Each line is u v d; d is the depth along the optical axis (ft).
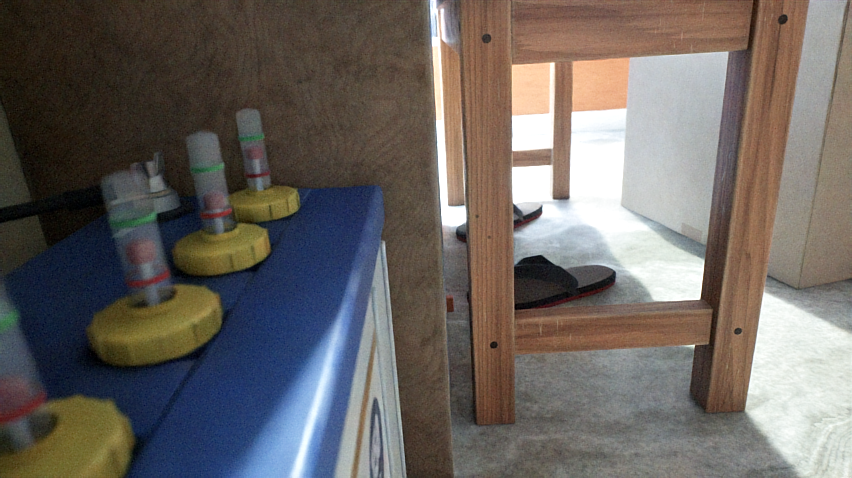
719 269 2.065
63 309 0.839
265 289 0.861
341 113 1.486
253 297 0.838
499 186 1.919
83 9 1.396
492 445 2.151
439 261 1.631
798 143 2.995
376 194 1.311
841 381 2.379
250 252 0.936
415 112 1.486
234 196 1.205
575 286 3.174
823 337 2.691
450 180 4.842
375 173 1.541
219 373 0.656
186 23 1.408
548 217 4.497
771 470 1.955
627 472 1.986
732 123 1.918
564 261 3.689
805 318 2.859
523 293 3.167
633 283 3.336
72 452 0.482
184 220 1.208
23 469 0.464
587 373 2.540
